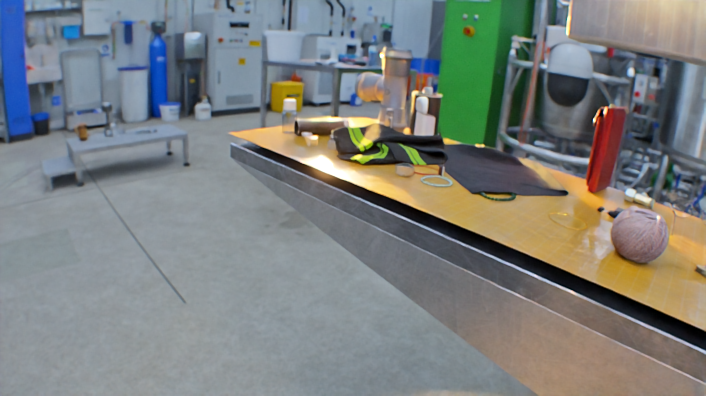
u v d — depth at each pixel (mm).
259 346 1510
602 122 712
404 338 1606
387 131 940
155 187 3005
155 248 2143
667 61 2839
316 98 6919
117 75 5259
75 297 1649
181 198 2833
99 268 1896
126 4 4978
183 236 2301
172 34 5597
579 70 2012
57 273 1803
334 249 2286
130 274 1880
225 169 3503
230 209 2709
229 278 1937
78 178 2904
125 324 1534
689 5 709
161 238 2256
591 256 499
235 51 5597
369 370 1427
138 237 2242
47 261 1890
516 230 567
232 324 1618
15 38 3747
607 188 801
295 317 1697
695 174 2090
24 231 2162
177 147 4114
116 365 1315
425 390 1340
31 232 2161
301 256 2189
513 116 3406
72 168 2874
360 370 1425
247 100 6007
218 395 1258
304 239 2376
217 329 1579
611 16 869
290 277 1988
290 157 846
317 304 1796
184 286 1837
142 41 5332
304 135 961
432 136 943
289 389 1317
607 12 873
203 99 5676
